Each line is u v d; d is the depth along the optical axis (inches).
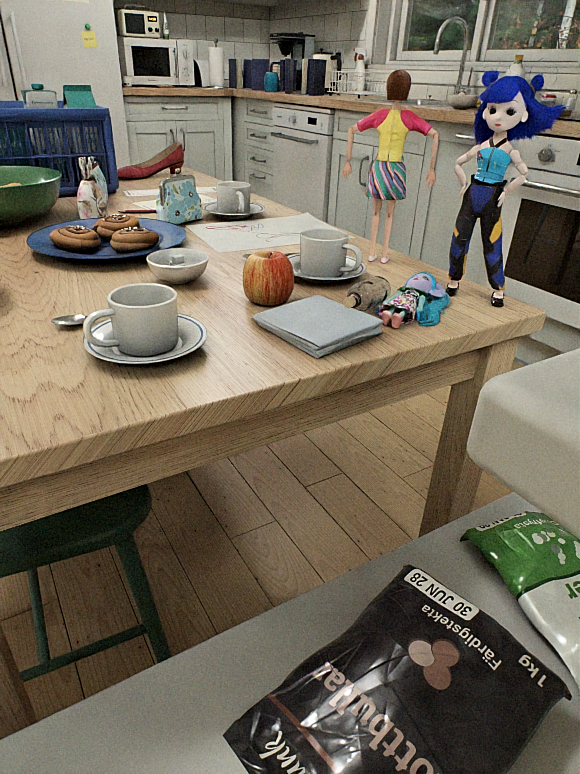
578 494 4.05
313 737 20.08
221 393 21.99
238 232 43.53
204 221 46.42
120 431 19.76
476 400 32.86
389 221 36.10
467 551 29.97
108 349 24.13
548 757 21.00
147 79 137.48
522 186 76.20
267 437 26.00
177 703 22.38
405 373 29.13
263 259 28.92
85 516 31.37
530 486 4.43
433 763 18.92
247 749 20.75
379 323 26.74
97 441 19.46
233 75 145.67
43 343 25.44
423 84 117.82
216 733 21.42
